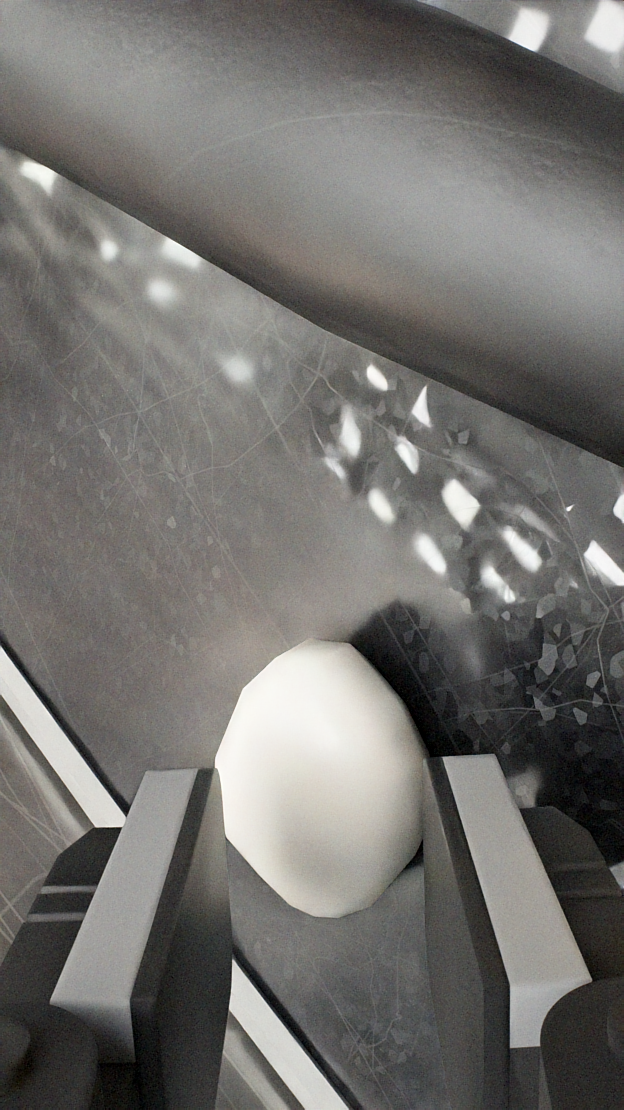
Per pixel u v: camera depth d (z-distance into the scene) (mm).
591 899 71
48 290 139
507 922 62
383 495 106
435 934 84
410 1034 116
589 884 73
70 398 140
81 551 144
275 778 101
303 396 111
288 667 101
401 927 114
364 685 100
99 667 145
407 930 114
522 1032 56
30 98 92
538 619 96
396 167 69
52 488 146
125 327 129
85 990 57
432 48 71
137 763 143
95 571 142
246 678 125
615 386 65
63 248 135
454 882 69
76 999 56
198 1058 71
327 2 76
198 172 81
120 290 129
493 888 66
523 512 95
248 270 84
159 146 83
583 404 68
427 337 74
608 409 67
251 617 122
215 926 84
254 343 115
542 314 66
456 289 69
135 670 140
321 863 101
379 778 96
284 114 74
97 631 144
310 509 113
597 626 92
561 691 96
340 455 109
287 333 111
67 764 150
